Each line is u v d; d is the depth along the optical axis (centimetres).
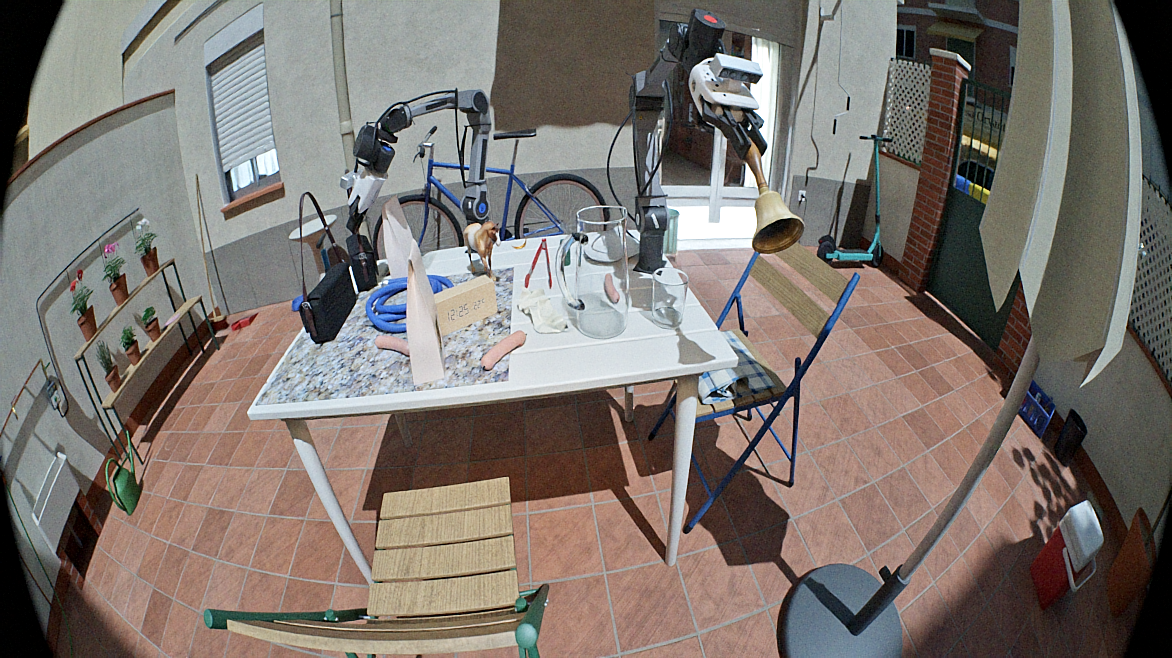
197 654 57.1
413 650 27.9
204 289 231.5
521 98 240.9
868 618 70.6
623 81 245.4
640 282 96.5
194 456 128.3
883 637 72.7
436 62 217.0
